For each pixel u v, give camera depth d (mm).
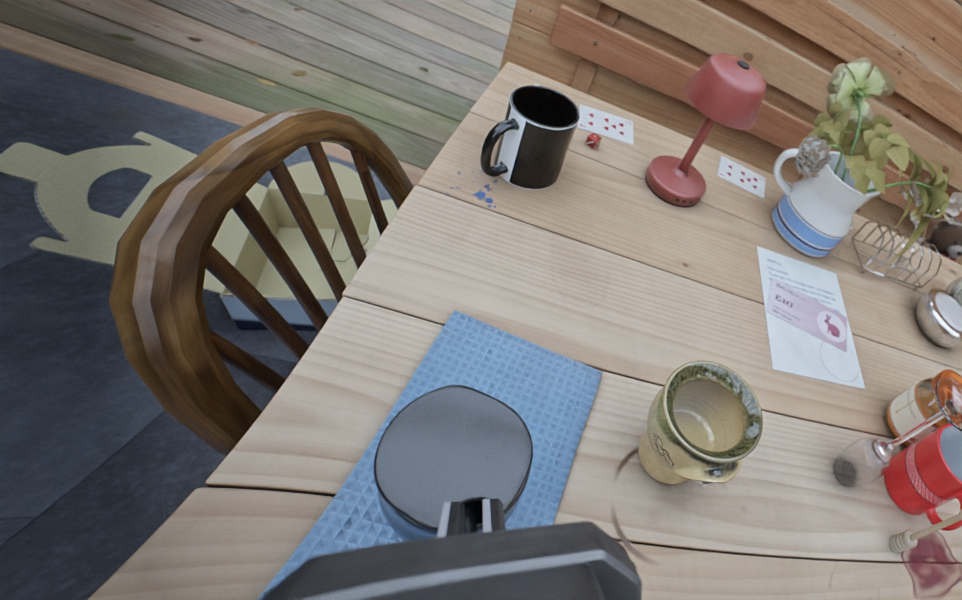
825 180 733
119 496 719
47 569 664
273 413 313
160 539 260
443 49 1775
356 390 350
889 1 1051
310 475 304
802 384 618
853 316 764
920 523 571
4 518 676
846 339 717
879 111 1220
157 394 318
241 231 895
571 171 637
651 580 383
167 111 1099
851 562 490
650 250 624
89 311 827
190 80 1174
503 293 476
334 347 359
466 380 397
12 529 673
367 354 370
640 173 710
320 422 325
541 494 376
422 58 1687
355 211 1102
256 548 273
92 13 1172
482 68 1828
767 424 551
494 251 500
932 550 553
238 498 281
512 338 445
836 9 1027
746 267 703
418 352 395
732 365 578
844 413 624
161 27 1230
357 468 315
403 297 415
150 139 837
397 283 420
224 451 358
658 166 701
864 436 616
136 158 808
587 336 500
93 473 722
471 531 217
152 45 1186
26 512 684
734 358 586
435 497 227
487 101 633
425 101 1563
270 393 871
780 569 447
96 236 727
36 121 974
